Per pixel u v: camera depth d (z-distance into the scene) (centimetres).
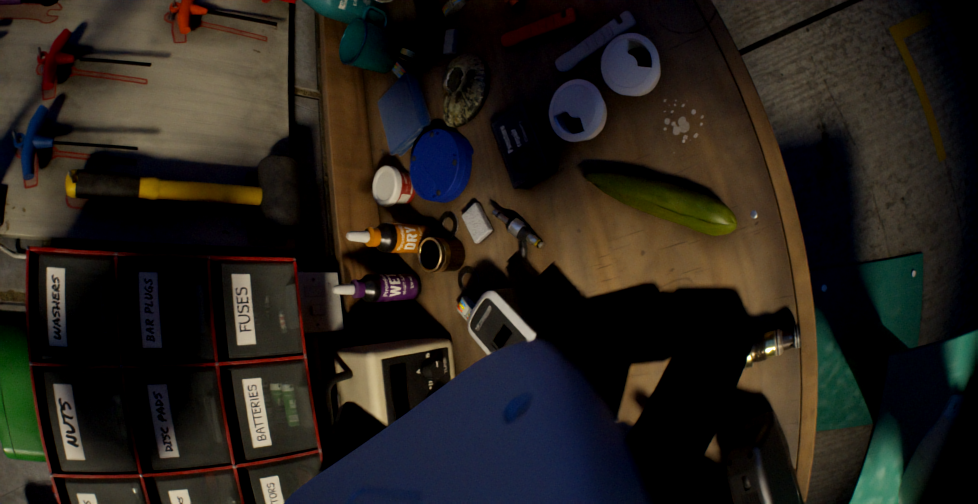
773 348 24.9
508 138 50.0
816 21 67.7
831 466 54.1
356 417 16.2
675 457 5.3
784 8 76.5
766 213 28.5
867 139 58.5
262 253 60.2
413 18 69.6
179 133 52.2
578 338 9.3
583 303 9.9
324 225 68.6
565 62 45.8
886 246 53.0
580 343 9.3
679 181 36.0
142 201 46.6
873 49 50.9
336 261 67.3
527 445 5.7
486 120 56.2
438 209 62.5
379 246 57.2
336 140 72.0
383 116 70.6
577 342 9.2
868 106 56.7
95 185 38.5
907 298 43.5
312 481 10.1
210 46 58.4
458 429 7.3
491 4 55.9
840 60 63.1
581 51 44.1
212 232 52.2
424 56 63.7
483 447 6.4
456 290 58.8
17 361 24.0
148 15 51.8
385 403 48.4
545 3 48.7
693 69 34.3
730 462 24.8
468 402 7.8
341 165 71.2
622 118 41.1
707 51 32.8
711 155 33.2
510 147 49.7
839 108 66.1
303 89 73.2
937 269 33.2
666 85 36.9
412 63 69.0
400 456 7.9
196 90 55.3
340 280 66.1
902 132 46.1
